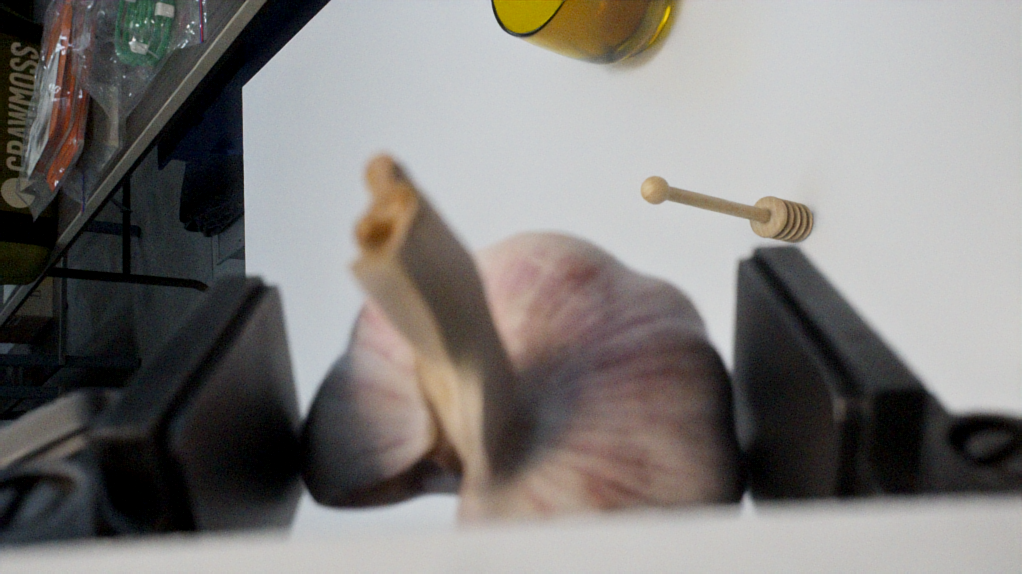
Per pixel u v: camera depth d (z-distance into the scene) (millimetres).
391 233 76
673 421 99
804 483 88
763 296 100
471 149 659
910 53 402
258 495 99
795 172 443
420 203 75
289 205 893
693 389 101
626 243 528
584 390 98
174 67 1163
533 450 97
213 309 100
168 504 79
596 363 99
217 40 1052
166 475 79
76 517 69
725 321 468
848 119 423
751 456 109
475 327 83
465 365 84
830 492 81
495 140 637
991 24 375
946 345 378
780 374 95
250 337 99
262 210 944
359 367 107
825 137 431
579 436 97
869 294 407
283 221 901
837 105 428
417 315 78
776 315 95
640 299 107
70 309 4437
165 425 79
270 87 954
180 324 96
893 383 76
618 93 544
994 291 365
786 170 447
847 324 87
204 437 84
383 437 101
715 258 477
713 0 493
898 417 76
